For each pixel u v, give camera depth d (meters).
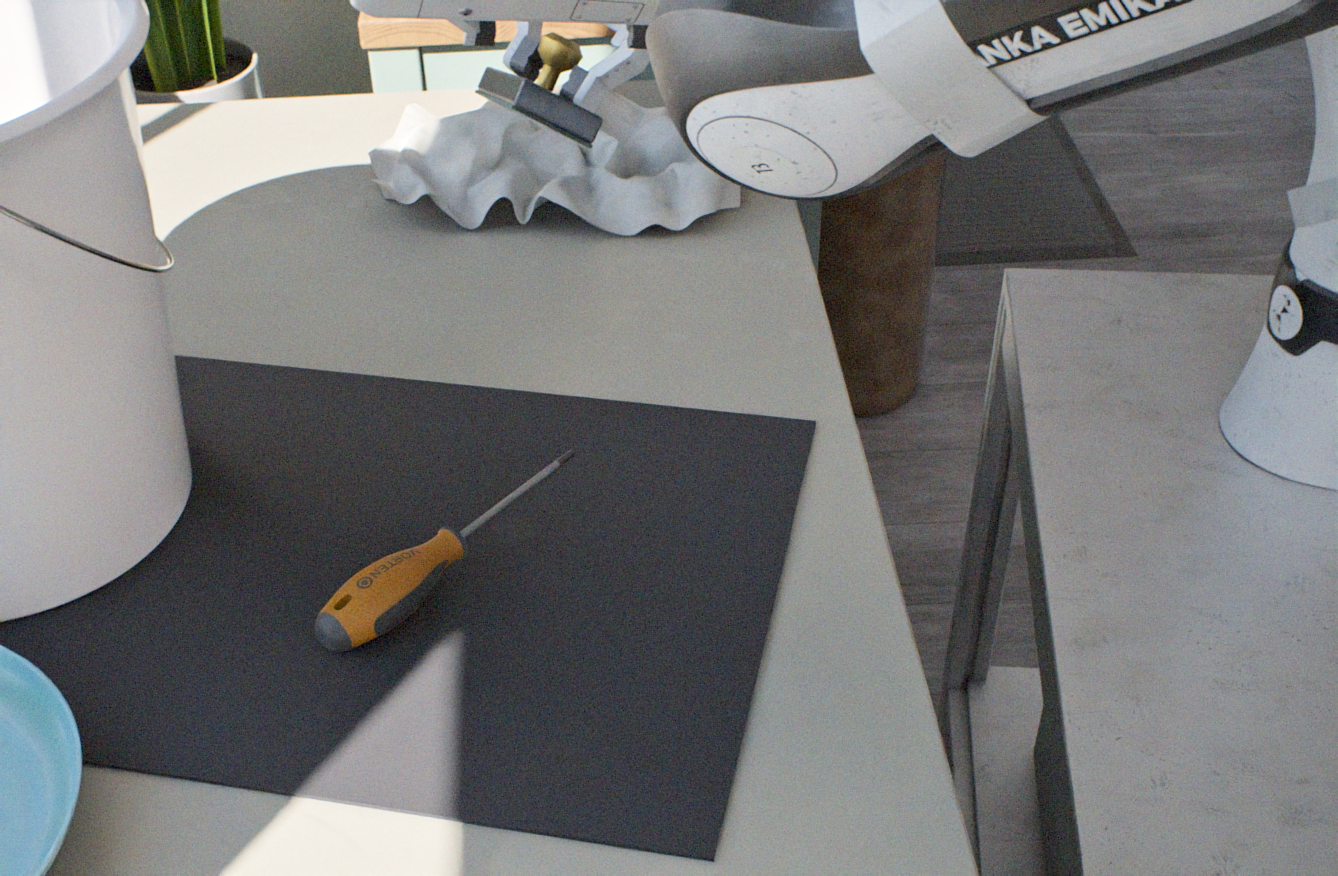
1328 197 1.057
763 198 1.166
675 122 0.544
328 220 1.164
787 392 0.984
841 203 2.061
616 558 0.869
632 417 0.965
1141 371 1.269
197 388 1.004
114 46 0.808
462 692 0.797
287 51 1.898
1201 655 1.032
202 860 0.728
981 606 1.610
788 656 0.813
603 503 0.905
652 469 0.927
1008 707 1.640
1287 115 2.924
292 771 0.762
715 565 0.862
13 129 0.675
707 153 0.547
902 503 2.132
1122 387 1.254
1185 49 0.445
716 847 0.722
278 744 0.775
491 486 0.920
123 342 0.800
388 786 0.753
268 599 0.854
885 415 2.280
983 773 1.575
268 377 1.010
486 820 0.736
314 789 0.753
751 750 0.766
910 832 0.726
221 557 0.881
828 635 0.823
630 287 1.081
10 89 0.878
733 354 1.017
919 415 2.277
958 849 0.718
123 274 0.784
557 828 0.731
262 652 0.824
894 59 0.472
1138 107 2.968
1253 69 3.070
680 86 0.525
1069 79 0.469
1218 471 1.172
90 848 0.735
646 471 0.925
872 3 0.474
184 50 1.593
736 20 0.498
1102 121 2.931
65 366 0.771
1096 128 2.911
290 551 0.883
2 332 0.736
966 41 0.461
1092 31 0.443
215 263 1.123
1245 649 1.035
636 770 0.755
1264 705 0.998
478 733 0.776
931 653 1.920
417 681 0.804
